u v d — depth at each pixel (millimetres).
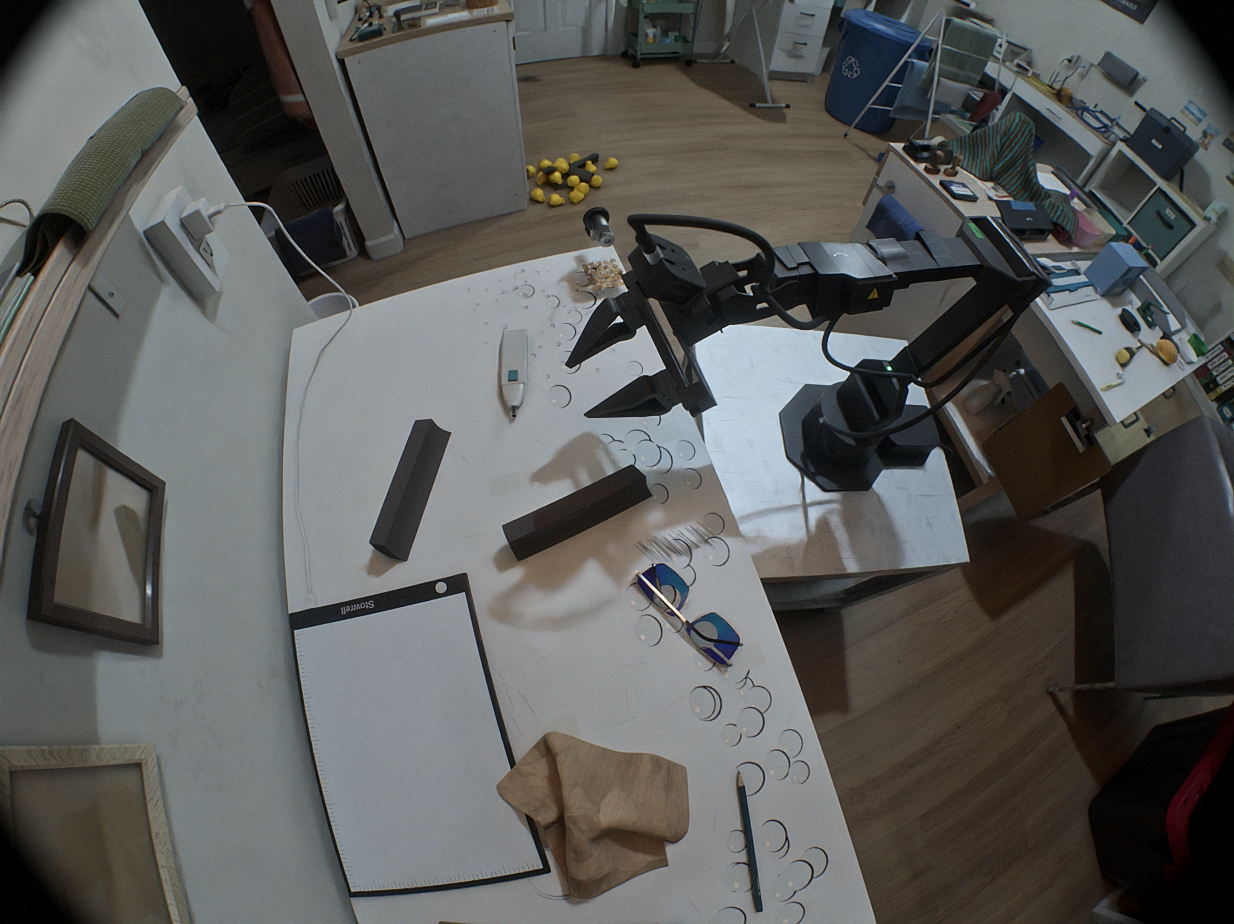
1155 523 791
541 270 707
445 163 1577
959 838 870
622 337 464
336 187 1866
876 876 849
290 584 486
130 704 218
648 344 645
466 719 428
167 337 366
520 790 395
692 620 487
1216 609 540
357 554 507
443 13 1174
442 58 1206
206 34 1670
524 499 544
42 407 199
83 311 245
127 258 302
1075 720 983
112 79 242
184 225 362
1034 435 862
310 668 438
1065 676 1054
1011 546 1265
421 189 1640
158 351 349
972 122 1805
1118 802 733
